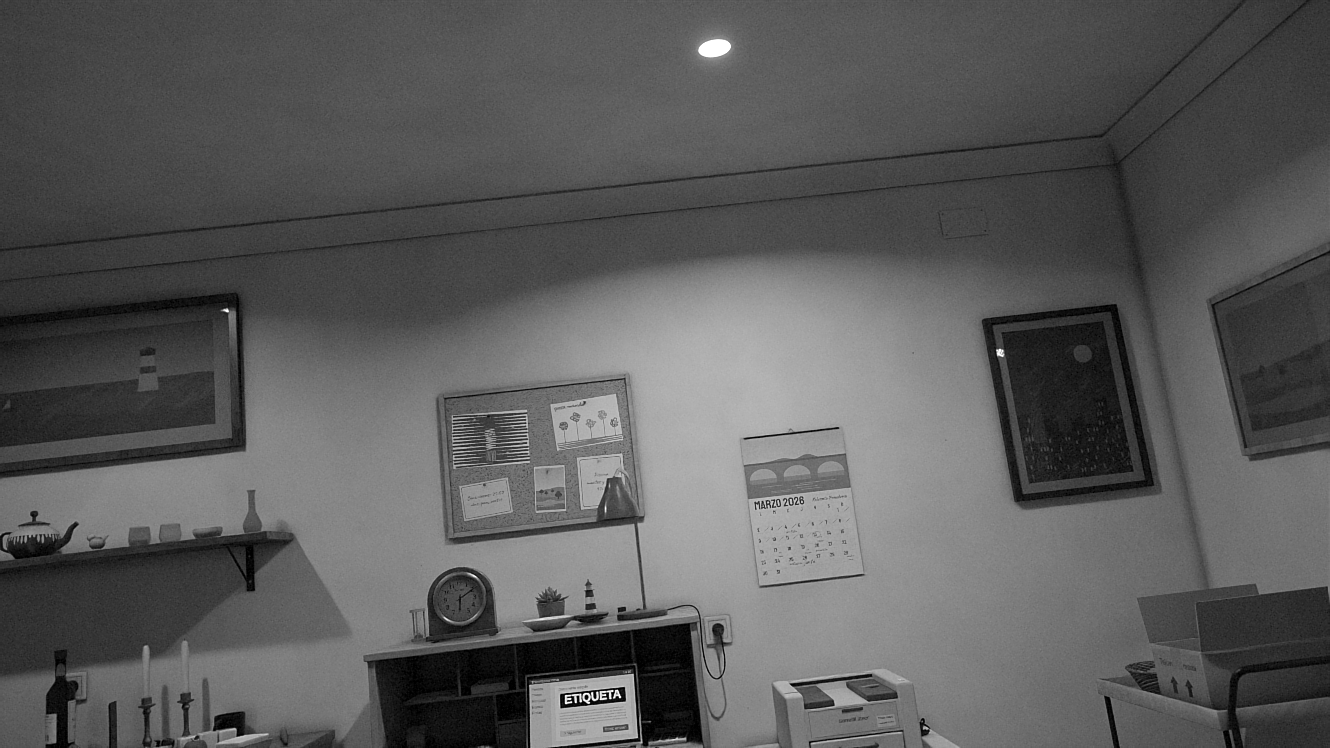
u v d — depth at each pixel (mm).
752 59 2583
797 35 2487
